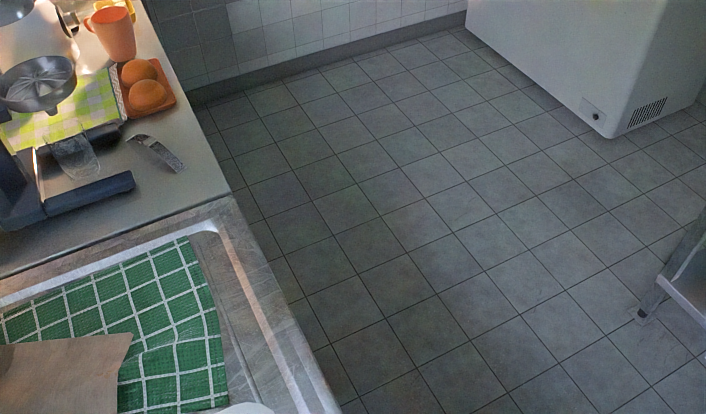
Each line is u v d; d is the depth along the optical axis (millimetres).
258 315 724
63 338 705
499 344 1676
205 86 2494
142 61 1082
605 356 1634
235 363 680
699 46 2079
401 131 2373
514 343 1676
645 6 1842
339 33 2649
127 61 1156
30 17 1028
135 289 756
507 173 2182
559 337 1684
